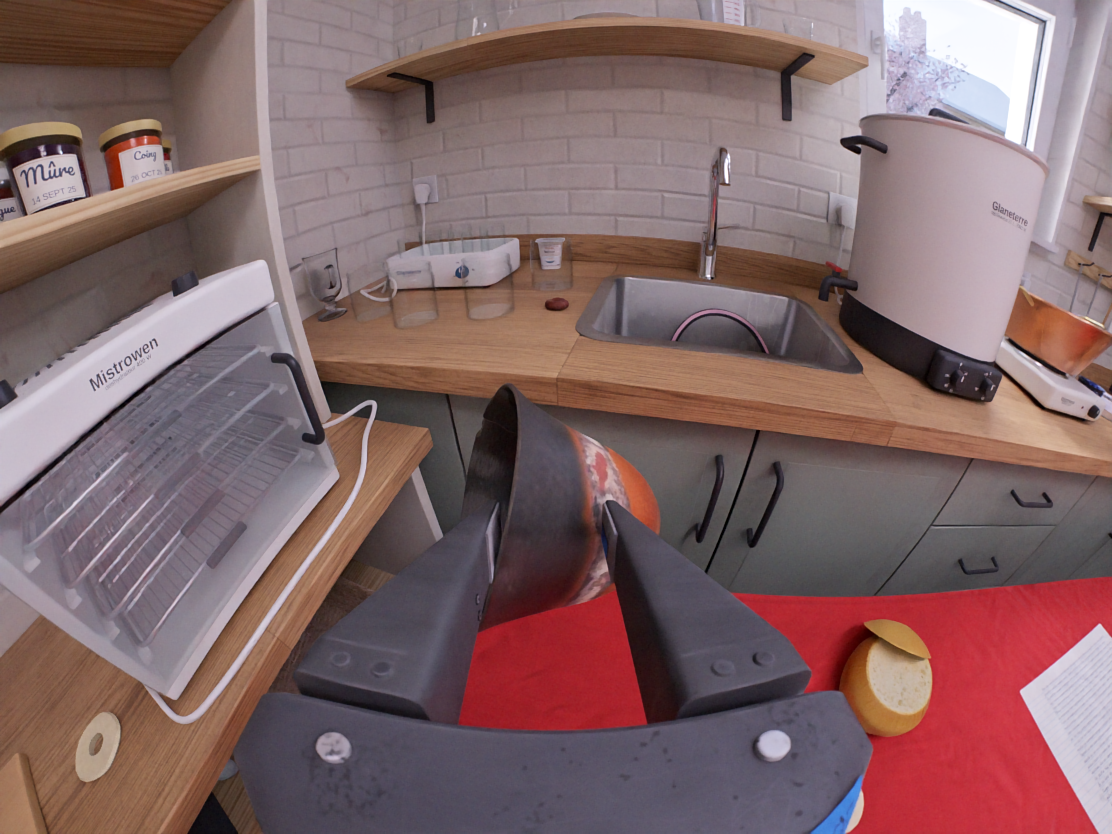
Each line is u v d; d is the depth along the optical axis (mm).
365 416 590
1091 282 354
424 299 724
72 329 216
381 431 499
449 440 566
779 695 56
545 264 857
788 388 406
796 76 521
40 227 85
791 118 588
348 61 557
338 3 426
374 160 792
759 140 654
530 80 696
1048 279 446
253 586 282
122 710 122
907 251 370
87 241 167
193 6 131
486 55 589
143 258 311
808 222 727
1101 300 351
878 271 439
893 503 423
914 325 400
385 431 499
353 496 389
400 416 567
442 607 84
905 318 412
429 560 107
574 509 164
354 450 466
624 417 468
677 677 62
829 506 459
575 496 166
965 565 440
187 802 94
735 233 805
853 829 133
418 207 956
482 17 594
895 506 425
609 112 712
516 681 329
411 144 846
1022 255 235
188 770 112
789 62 457
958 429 318
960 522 398
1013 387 410
